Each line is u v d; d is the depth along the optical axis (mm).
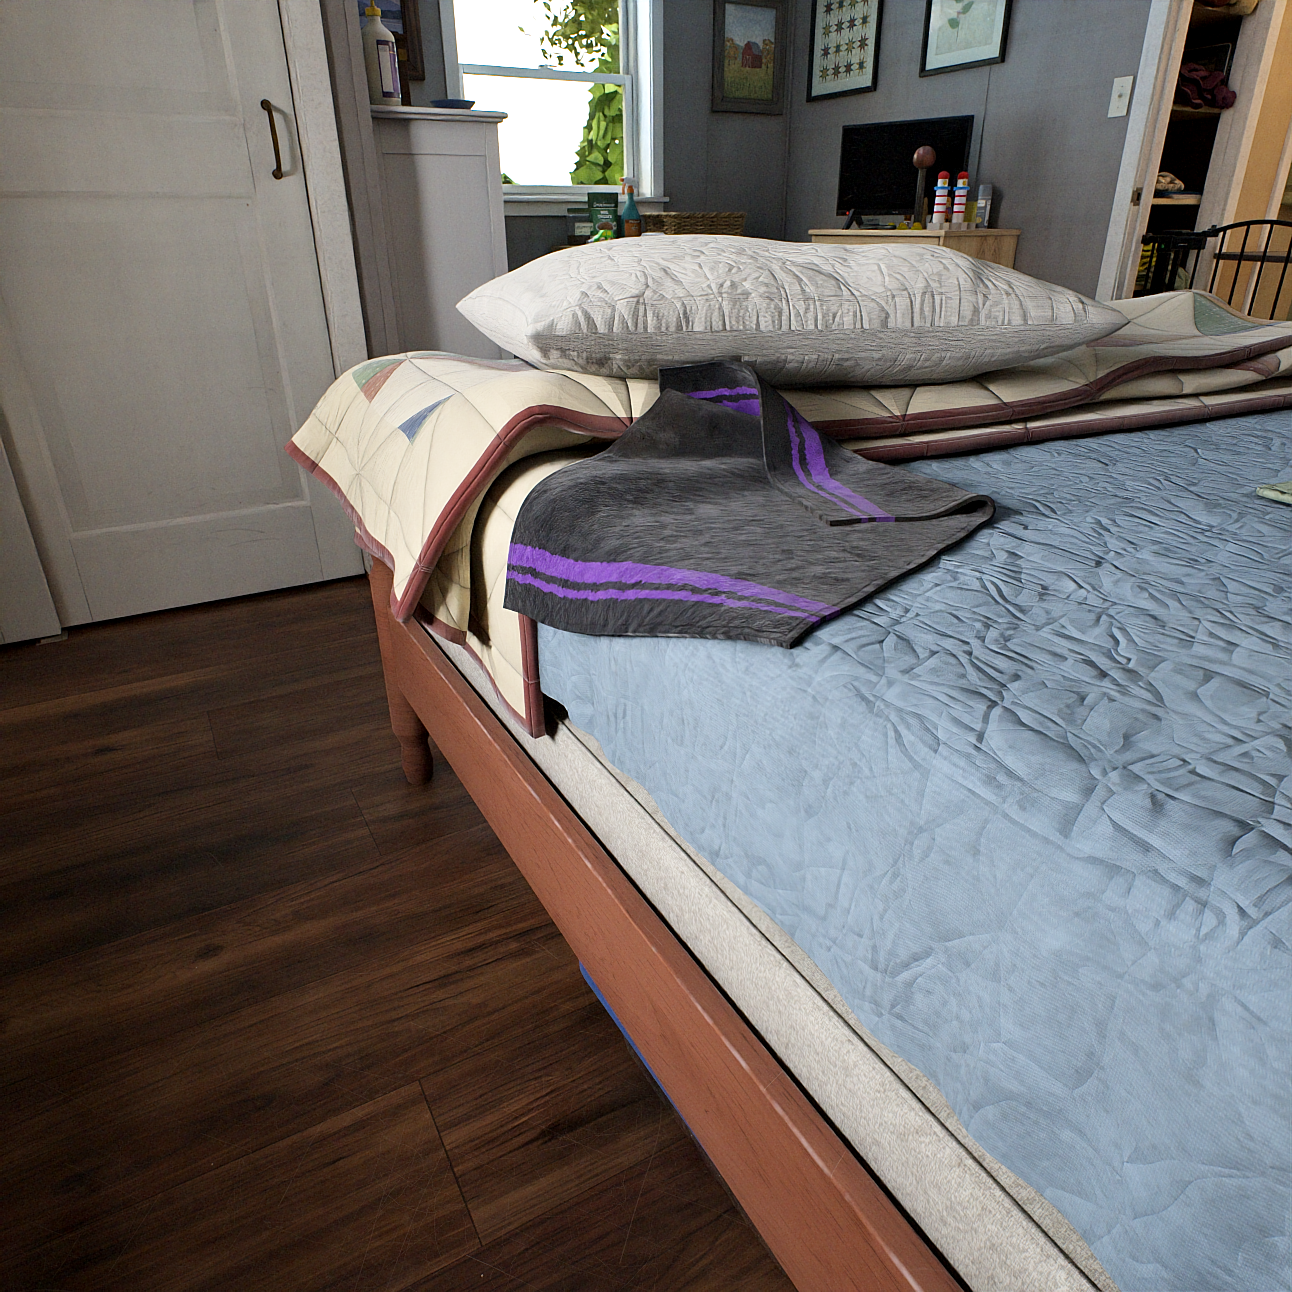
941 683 480
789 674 521
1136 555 666
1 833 1368
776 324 854
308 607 2165
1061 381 1040
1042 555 664
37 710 1715
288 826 1378
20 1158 891
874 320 885
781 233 4587
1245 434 1024
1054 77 3167
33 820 1397
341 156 1918
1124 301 1493
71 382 1874
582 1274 788
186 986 1090
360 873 1277
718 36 4032
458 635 893
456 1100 945
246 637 2011
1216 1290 329
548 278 920
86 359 1872
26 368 1833
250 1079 971
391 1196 853
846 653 518
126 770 1524
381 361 1116
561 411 825
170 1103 945
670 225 3904
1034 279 964
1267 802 383
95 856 1316
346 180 1939
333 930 1174
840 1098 550
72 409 1892
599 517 741
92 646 1974
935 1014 443
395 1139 906
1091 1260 417
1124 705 458
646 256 899
